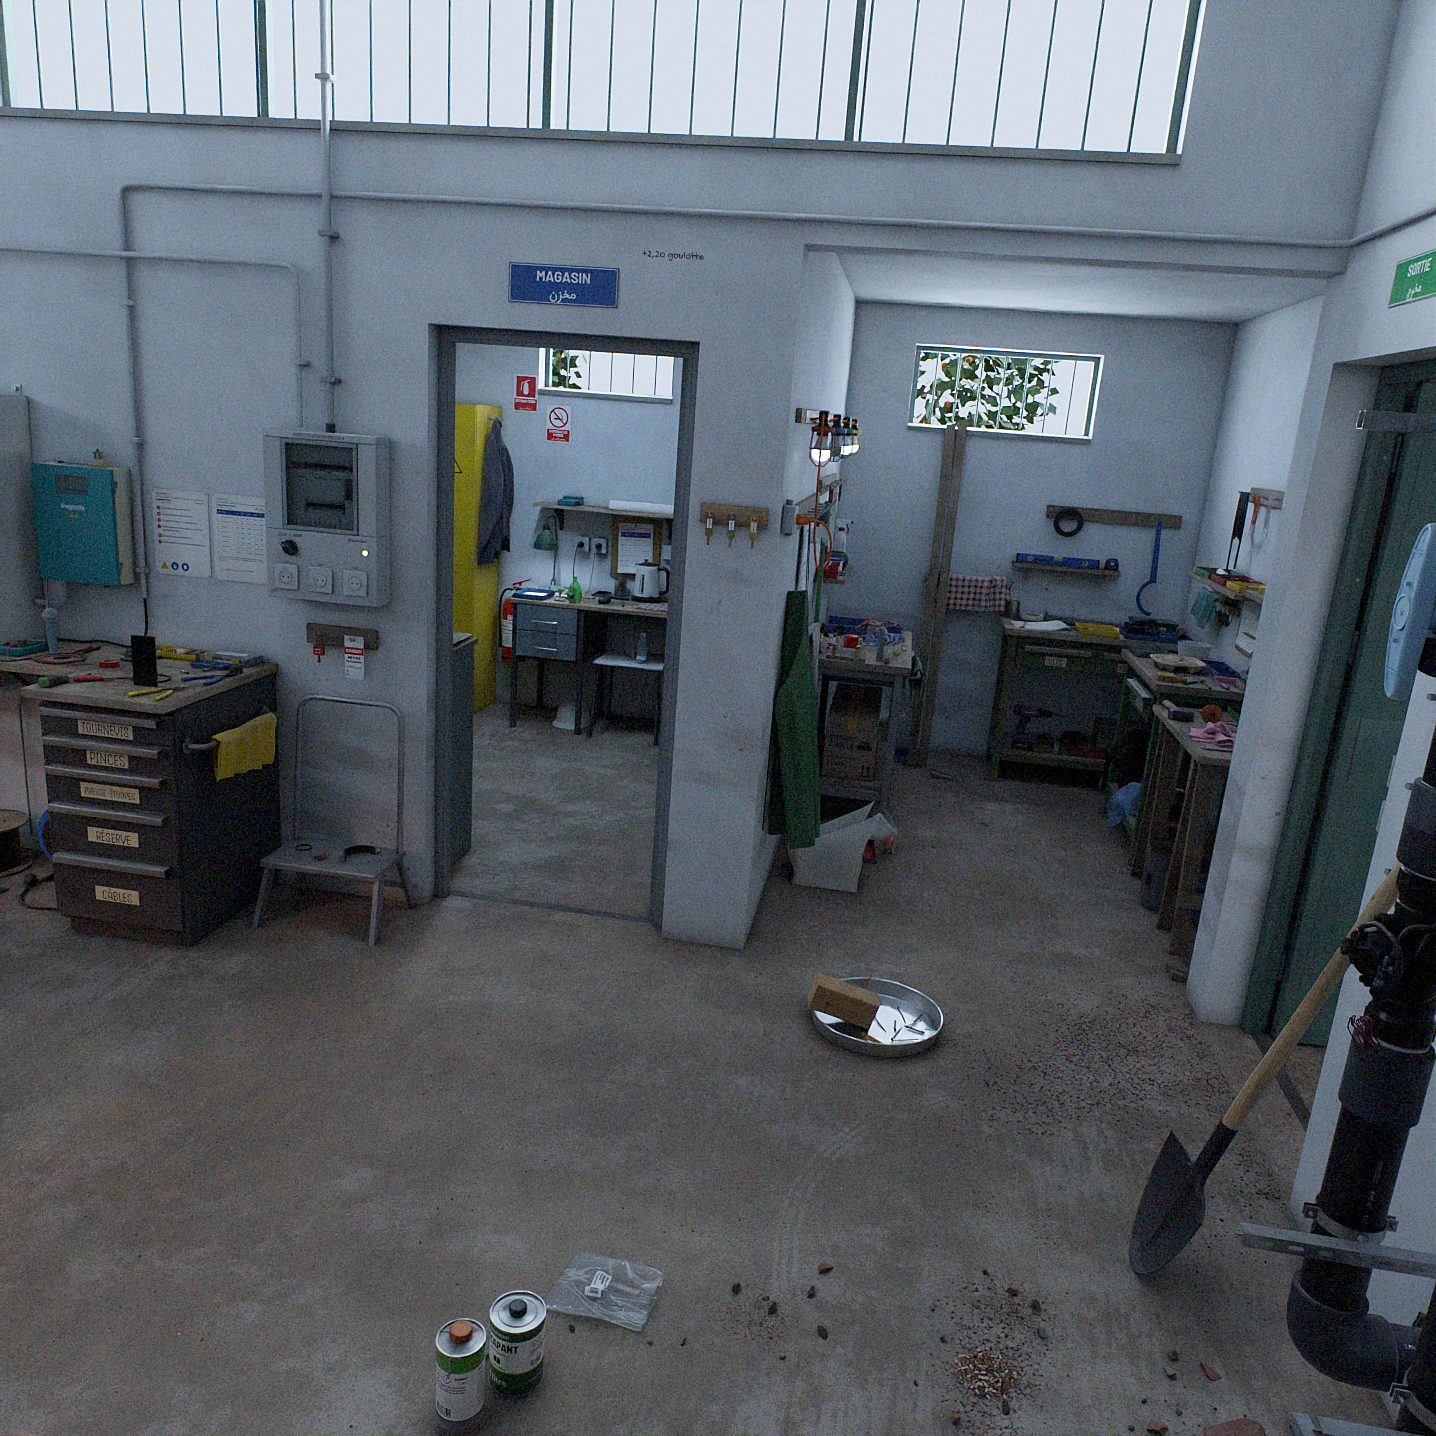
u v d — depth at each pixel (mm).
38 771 4333
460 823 4591
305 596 3854
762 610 3720
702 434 3611
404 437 3773
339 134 3564
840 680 5624
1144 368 6048
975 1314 2432
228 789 3846
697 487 3655
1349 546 3290
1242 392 5692
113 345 3860
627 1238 2578
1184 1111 3243
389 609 3934
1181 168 3209
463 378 6659
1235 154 3179
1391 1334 2109
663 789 4018
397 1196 2657
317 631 3976
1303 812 3513
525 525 6818
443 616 3992
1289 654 3437
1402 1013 1933
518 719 6762
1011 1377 2274
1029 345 6113
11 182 3777
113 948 3705
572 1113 3020
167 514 3978
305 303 3715
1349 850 3474
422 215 3584
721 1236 2607
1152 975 4071
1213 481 6045
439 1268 2447
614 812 5314
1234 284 4593
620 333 3575
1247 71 3125
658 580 6593
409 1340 2254
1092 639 5964
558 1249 2528
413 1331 2277
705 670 3802
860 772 5395
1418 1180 2247
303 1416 2070
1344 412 3250
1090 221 3280
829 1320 2385
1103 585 6358
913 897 4598
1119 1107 3237
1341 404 3246
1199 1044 3616
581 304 3569
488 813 5178
